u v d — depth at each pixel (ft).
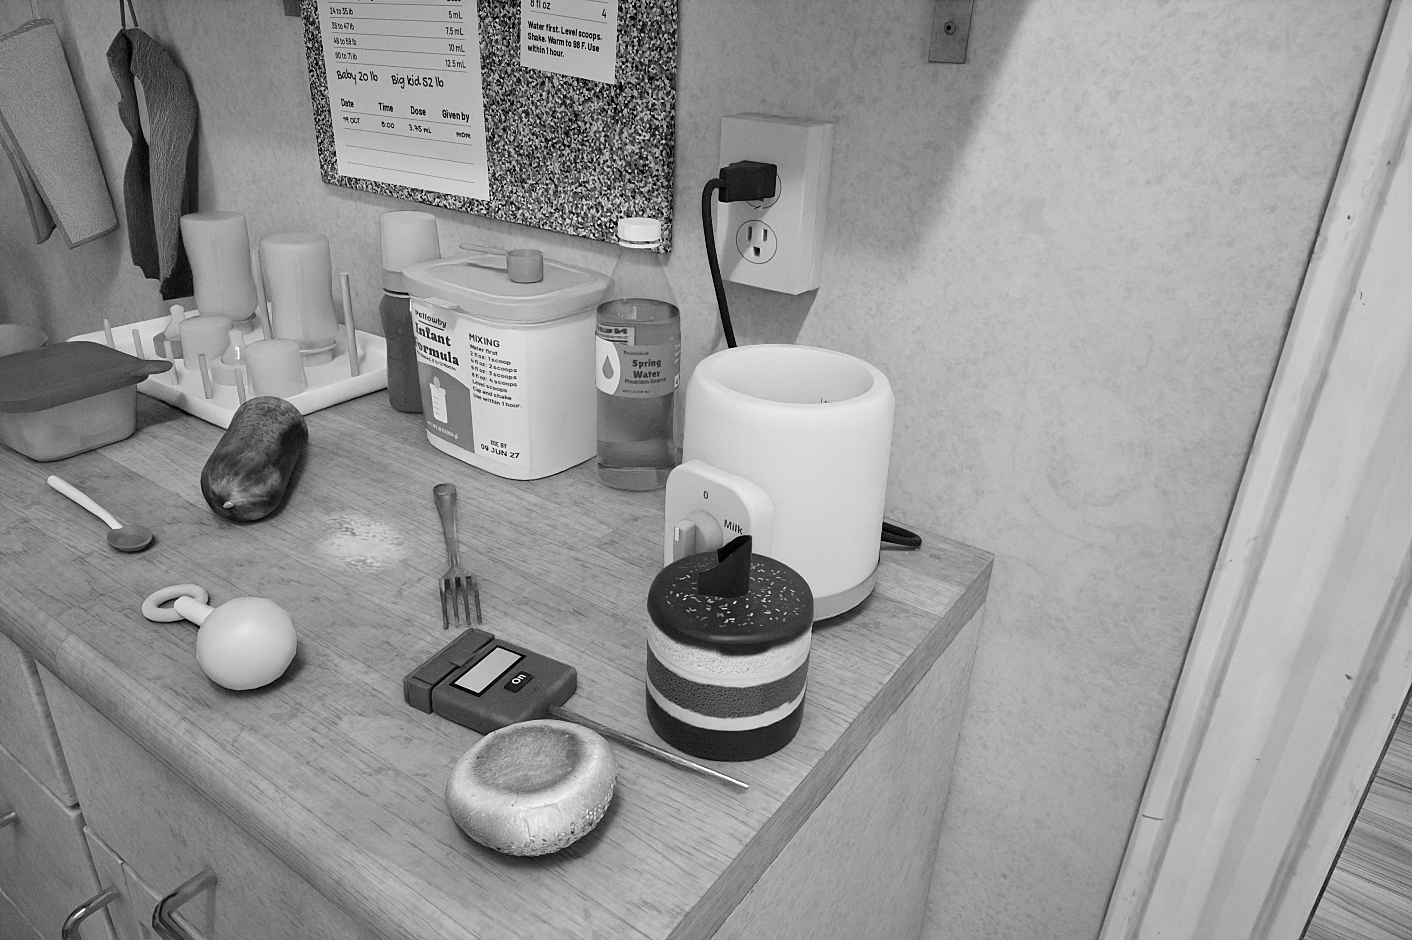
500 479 2.480
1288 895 2.055
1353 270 1.638
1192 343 1.874
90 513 2.227
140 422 2.701
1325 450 1.747
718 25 2.235
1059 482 2.123
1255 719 1.990
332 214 3.312
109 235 4.298
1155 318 1.898
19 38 3.775
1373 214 1.596
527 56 2.542
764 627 1.506
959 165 2.021
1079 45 1.817
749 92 2.246
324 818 1.437
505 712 1.585
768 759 1.592
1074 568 2.169
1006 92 1.919
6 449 2.509
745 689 1.515
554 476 2.509
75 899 2.576
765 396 2.064
